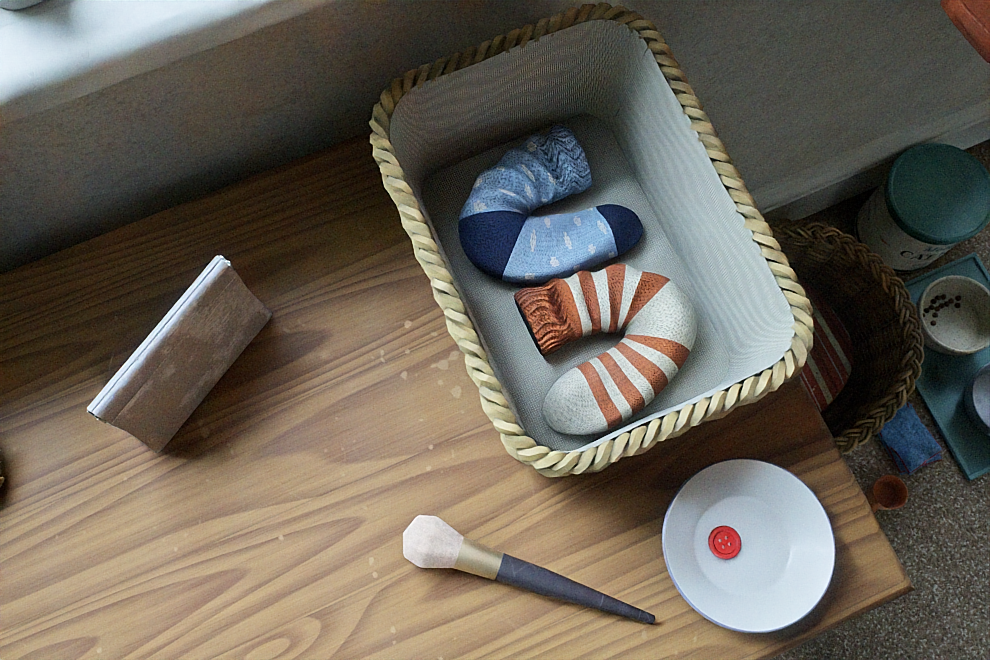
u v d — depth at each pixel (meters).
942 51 1.112
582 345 0.630
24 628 0.588
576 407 0.600
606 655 0.584
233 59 0.583
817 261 1.371
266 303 0.645
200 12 0.487
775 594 0.582
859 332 1.388
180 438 0.620
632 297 0.607
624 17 0.586
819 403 1.333
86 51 0.480
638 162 0.652
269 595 0.593
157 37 0.486
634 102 0.627
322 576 0.596
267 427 0.622
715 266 0.603
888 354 1.318
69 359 0.634
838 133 1.234
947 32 1.061
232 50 0.575
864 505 0.609
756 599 0.582
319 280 0.650
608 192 0.660
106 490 0.611
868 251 1.301
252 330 0.626
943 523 1.357
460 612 0.591
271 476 0.613
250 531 0.604
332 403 0.626
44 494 0.610
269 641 0.586
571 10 0.586
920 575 1.337
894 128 1.320
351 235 0.659
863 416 1.324
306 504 0.608
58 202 0.645
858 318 1.379
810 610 0.567
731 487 0.599
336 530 0.604
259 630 0.588
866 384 1.363
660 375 0.600
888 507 1.358
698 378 0.624
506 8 0.656
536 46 0.592
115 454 0.617
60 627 0.588
